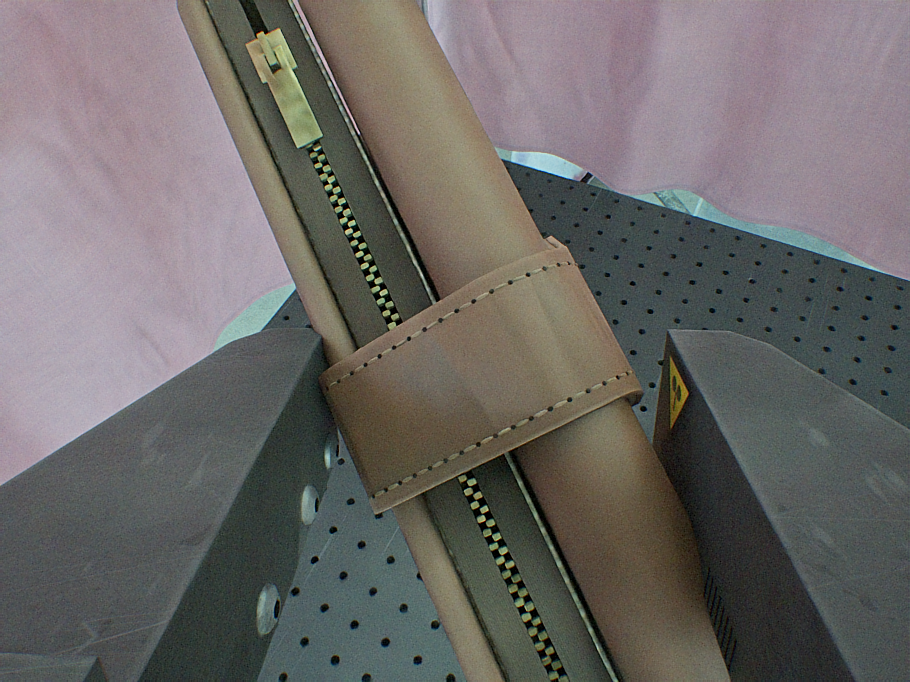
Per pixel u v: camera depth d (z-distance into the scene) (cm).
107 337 48.1
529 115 72.8
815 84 55.6
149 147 47.3
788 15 53.5
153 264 50.6
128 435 8.7
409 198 10.7
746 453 8.0
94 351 48.0
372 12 11.0
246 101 12.5
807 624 6.1
